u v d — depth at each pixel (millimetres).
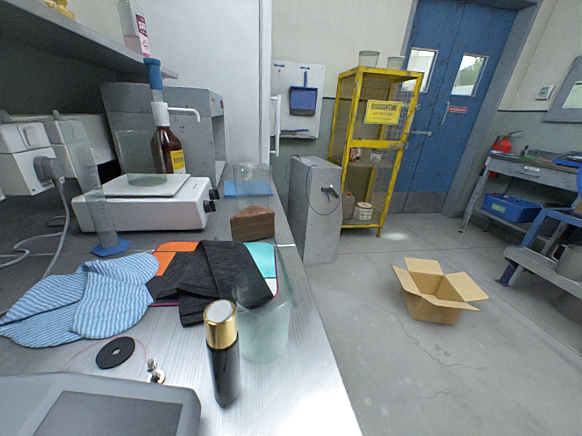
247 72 1165
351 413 233
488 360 1209
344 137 2306
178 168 707
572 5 1959
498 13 2165
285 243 529
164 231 549
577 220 1379
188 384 249
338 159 2152
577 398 1062
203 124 755
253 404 236
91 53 595
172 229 536
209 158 805
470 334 1352
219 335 187
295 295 380
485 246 2340
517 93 2369
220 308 195
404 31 1980
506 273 1766
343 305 1506
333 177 1597
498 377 1131
